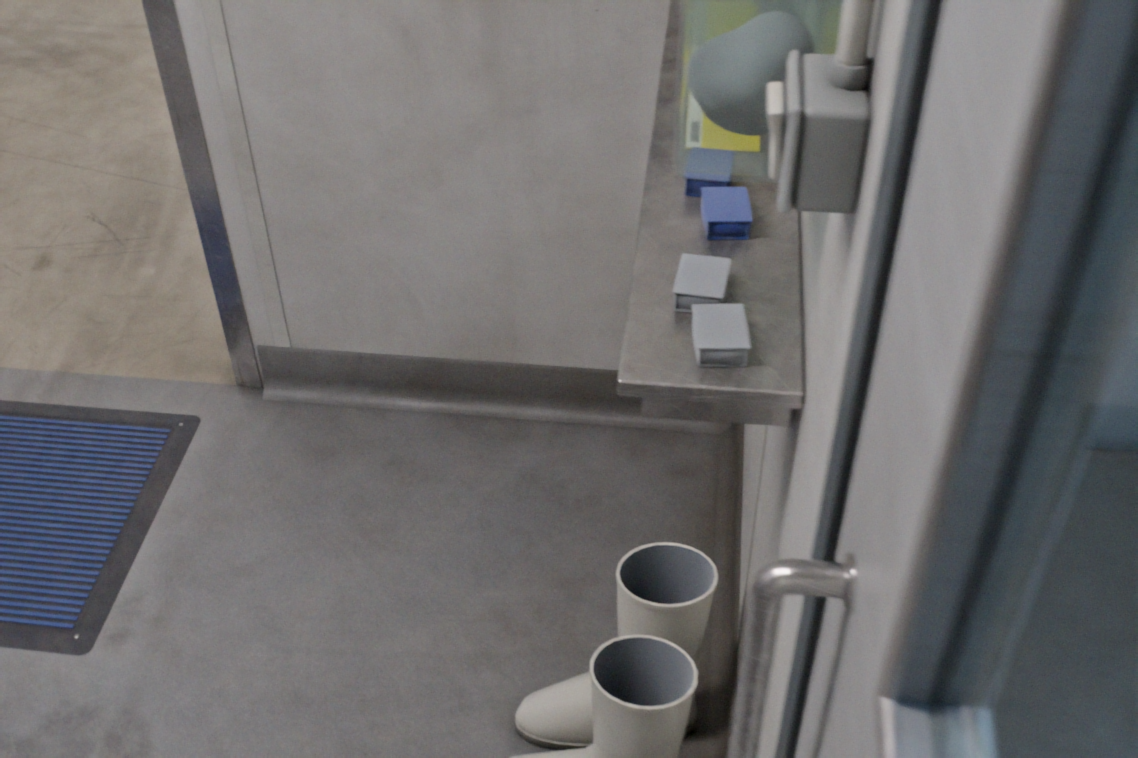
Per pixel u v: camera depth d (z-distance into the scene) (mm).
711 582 1786
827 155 818
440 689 2082
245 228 2368
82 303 2863
